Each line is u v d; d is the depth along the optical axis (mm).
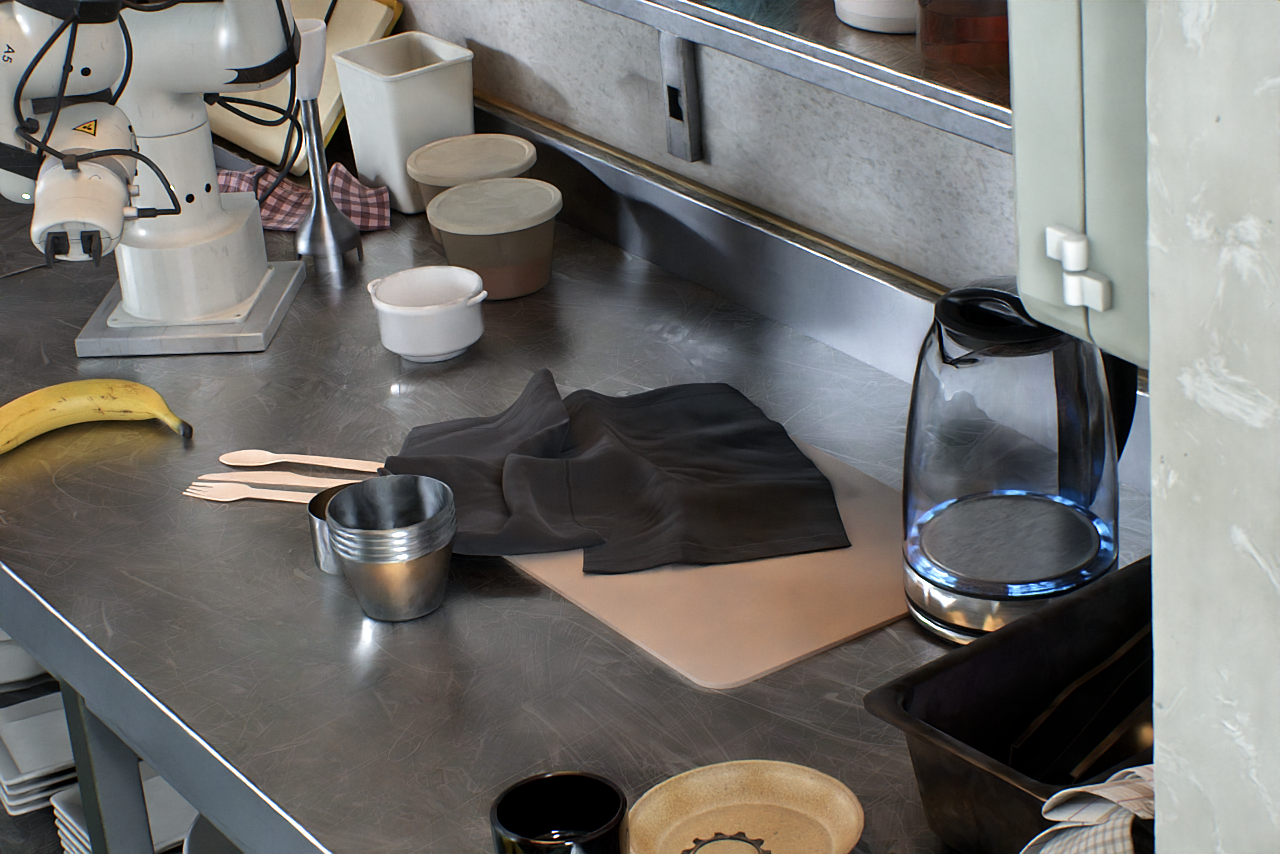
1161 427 1042
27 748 2754
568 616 2129
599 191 2781
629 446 2358
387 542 2099
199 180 2635
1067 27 1065
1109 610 1892
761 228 2563
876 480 2274
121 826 2359
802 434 2372
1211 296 999
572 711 2005
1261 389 992
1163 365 1031
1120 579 1898
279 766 1974
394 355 2596
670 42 2614
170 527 2322
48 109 3323
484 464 2338
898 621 2078
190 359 2630
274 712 2041
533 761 1950
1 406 2572
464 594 2174
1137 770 1573
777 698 1996
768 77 2524
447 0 2974
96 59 2422
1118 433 2105
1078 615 1876
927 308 2387
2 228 2978
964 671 1825
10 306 2788
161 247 2631
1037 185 1107
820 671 2024
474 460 2339
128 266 2654
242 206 2709
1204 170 982
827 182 2497
